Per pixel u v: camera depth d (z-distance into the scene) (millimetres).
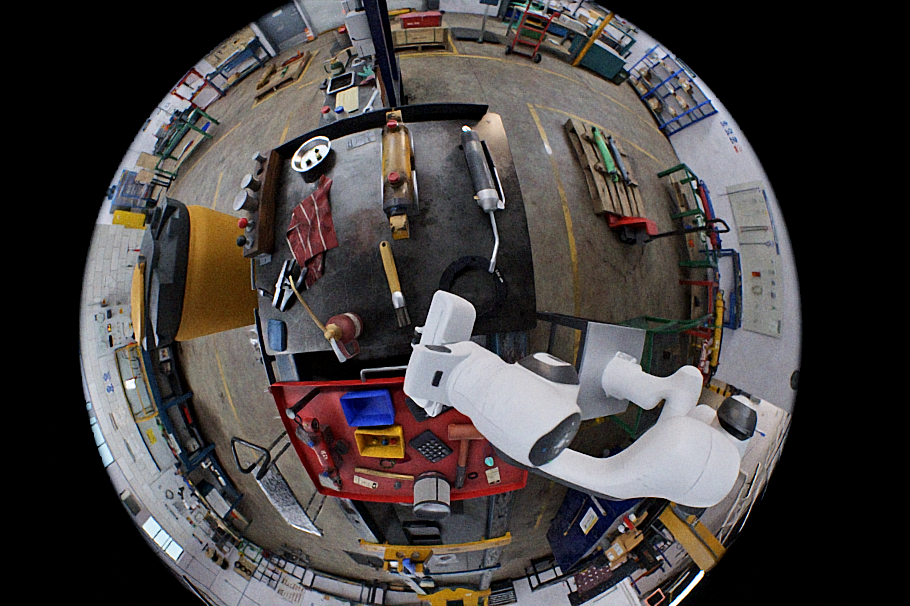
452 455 656
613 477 157
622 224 1258
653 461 117
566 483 203
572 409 157
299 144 435
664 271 1540
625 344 606
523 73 1060
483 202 476
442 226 526
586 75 923
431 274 547
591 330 591
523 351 601
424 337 357
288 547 2437
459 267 533
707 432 75
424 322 568
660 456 112
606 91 982
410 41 739
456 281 552
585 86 1019
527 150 1330
